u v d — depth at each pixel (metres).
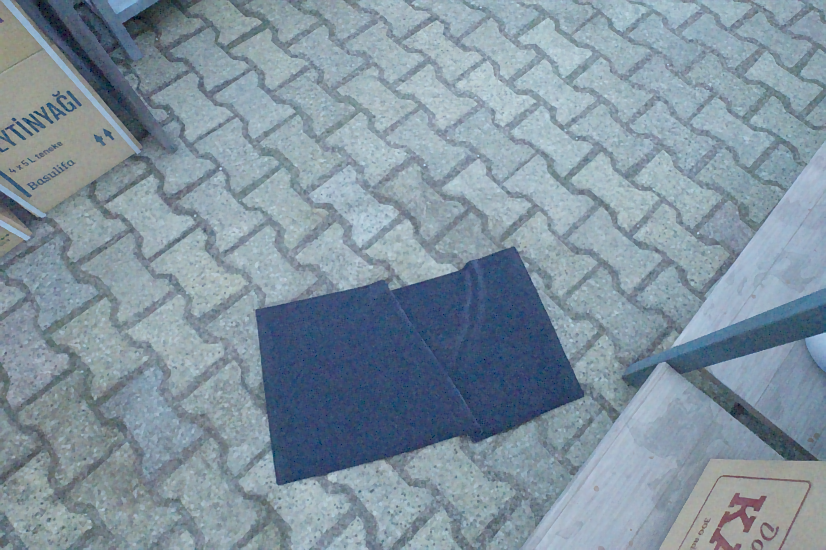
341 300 1.130
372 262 1.176
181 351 1.085
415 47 1.425
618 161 1.295
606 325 1.128
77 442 1.011
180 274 1.151
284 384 1.057
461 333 1.100
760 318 0.681
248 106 1.333
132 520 0.961
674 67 1.421
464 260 1.180
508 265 1.171
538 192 1.254
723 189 1.272
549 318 1.125
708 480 0.801
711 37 1.464
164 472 0.996
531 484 1.000
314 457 1.005
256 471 0.998
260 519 0.969
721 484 0.763
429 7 1.484
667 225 1.227
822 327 0.587
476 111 1.347
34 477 0.985
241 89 1.354
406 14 1.471
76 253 1.164
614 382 1.080
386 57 1.408
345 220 1.216
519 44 1.440
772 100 1.381
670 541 0.774
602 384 1.078
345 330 1.104
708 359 0.802
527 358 1.090
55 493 0.977
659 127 1.338
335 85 1.370
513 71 1.399
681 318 1.138
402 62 1.402
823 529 0.543
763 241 0.997
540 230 1.215
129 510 0.967
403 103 1.349
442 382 1.048
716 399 1.072
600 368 1.091
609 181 1.271
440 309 1.127
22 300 1.122
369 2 1.486
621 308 1.144
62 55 0.977
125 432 1.023
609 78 1.398
